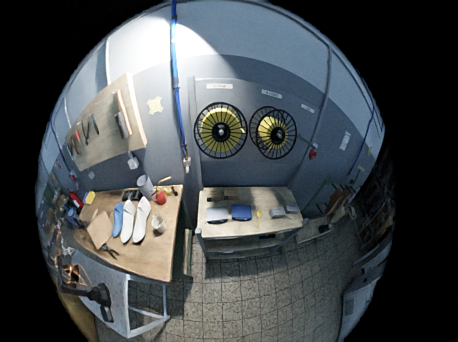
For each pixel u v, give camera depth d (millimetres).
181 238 1074
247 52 289
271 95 425
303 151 666
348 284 651
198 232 679
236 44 257
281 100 436
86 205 781
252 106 488
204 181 976
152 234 676
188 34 196
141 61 254
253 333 770
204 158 739
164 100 481
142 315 827
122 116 404
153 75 350
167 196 865
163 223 661
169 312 944
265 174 929
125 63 213
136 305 897
